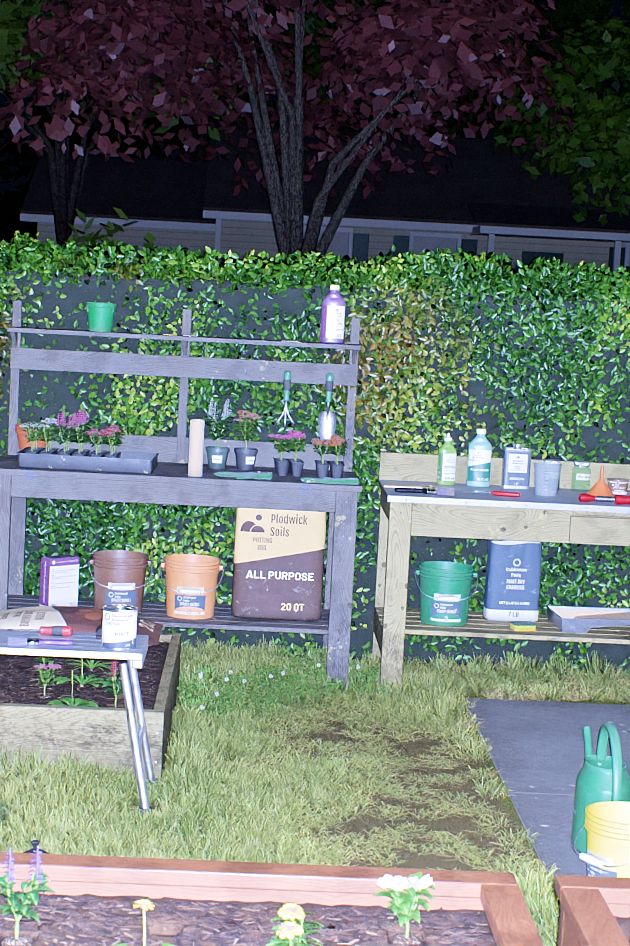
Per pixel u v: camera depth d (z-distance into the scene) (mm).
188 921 3243
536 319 8042
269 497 7487
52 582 7693
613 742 5454
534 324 8065
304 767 6222
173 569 7654
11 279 7975
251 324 8041
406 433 8108
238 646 8188
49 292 7989
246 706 7097
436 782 6283
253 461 7855
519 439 8079
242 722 6839
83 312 8013
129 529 8056
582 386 8114
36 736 6057
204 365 7944
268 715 7031
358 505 8139
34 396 8045
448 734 6901
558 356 8055
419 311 8058
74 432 7616
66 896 3348
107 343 8030
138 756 5717
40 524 8067
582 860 5479
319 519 7708
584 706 7521
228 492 7479
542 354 8083
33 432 7521
